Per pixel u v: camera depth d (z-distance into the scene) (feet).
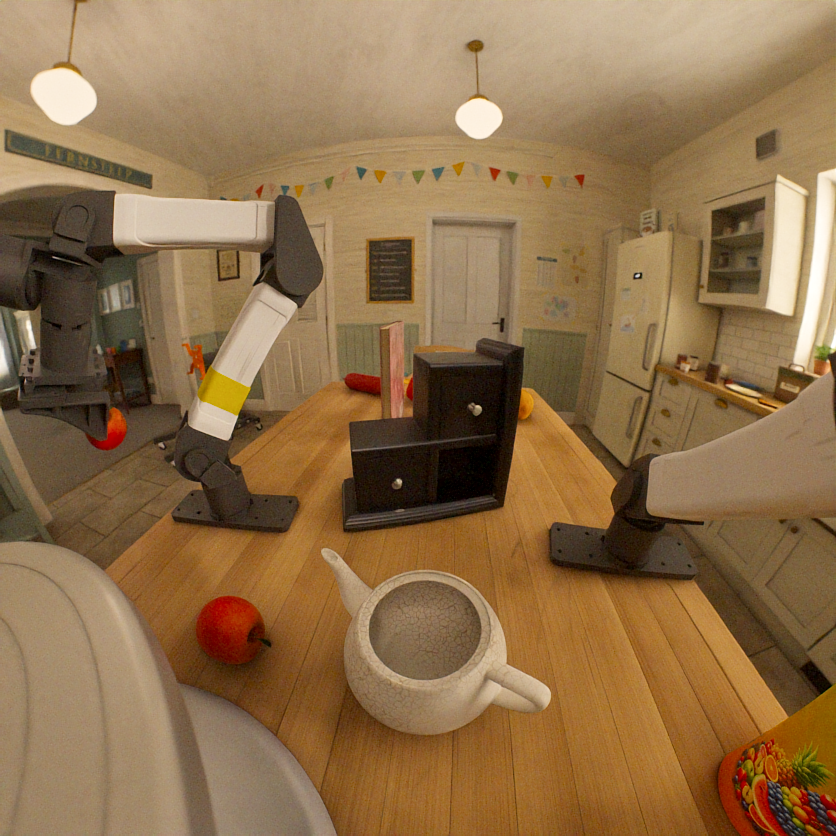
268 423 9.494
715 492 0.410
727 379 4.077
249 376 1.064
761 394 3.279
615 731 0.377
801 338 2.764
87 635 0.166
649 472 0.707
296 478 1.519
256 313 1.009
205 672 0.516
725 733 0.266
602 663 0.561
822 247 2.123
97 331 10.056
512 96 4.674
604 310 7.783
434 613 0.763
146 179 5.236
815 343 2.688
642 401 5.782
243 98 4.212
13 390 9.945
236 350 1.001
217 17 1.996
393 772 0.361
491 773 0.349
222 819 0.192
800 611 1.497
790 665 1.348
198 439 0.946
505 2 2.189
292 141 6.610
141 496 5.086
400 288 8.662
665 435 5.066
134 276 9.247
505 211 7.509
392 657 0.638
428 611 0.769
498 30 2.795
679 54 2.127
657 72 2.711
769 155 2.429
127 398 10.010
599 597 0.780
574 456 1.736
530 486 1.460
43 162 2.500
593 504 1.269
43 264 0.459
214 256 8.760
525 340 8.784
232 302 9.314
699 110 3.153
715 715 0.314
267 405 10.539
